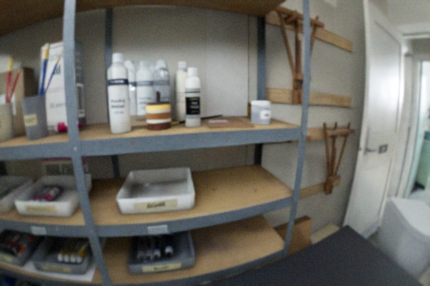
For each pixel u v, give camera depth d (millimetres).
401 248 782
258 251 698
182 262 609
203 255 692
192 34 791
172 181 775
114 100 471
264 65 863
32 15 479
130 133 493
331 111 1107
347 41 1025
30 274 430
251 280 508
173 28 764
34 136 420
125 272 581
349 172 1311
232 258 673
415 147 1661
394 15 1104
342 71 1077
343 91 1112
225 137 522
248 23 845
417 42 1358
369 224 1384
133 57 744
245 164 991
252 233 808
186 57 805
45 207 443
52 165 636
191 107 566
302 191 1138
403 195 1966
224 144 525
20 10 403
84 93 712
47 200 501
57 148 401
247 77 899
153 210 552
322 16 951
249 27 850
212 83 859
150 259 631
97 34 678
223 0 681
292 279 487
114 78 460
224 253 701
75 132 408
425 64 1855
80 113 633
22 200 450
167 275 593
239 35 846
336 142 1180
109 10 653
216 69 851
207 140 509
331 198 1292
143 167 849
